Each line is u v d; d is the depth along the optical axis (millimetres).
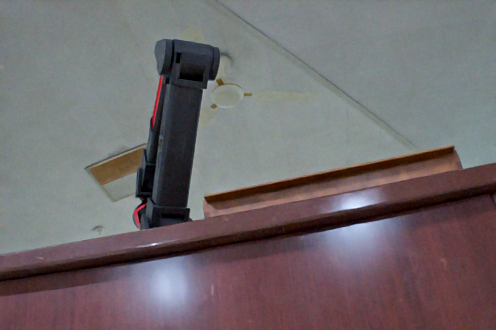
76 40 2992
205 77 725
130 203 4653
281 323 488
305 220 524
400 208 524
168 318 511
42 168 3841
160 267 543
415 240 508
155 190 758
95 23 2941
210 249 544
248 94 3103
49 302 542
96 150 3896
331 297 493
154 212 740
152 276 539
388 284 489
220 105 3092
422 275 487
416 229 514
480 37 3105
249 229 528
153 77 3468
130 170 4224
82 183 4170
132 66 3330
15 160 3657
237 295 512
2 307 548
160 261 546
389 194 519
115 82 3393
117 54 3200
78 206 4416
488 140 3855
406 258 500
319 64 3198
